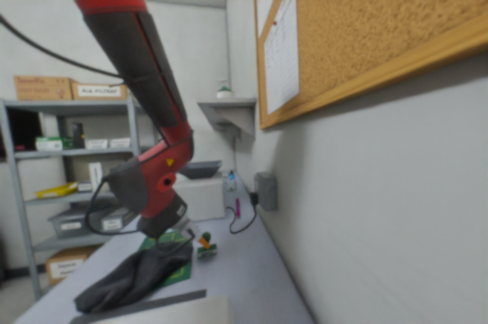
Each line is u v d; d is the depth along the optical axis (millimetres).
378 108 137
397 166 125
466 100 88
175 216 336
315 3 194
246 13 650
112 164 1310
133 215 1413
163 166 320
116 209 1535
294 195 315
